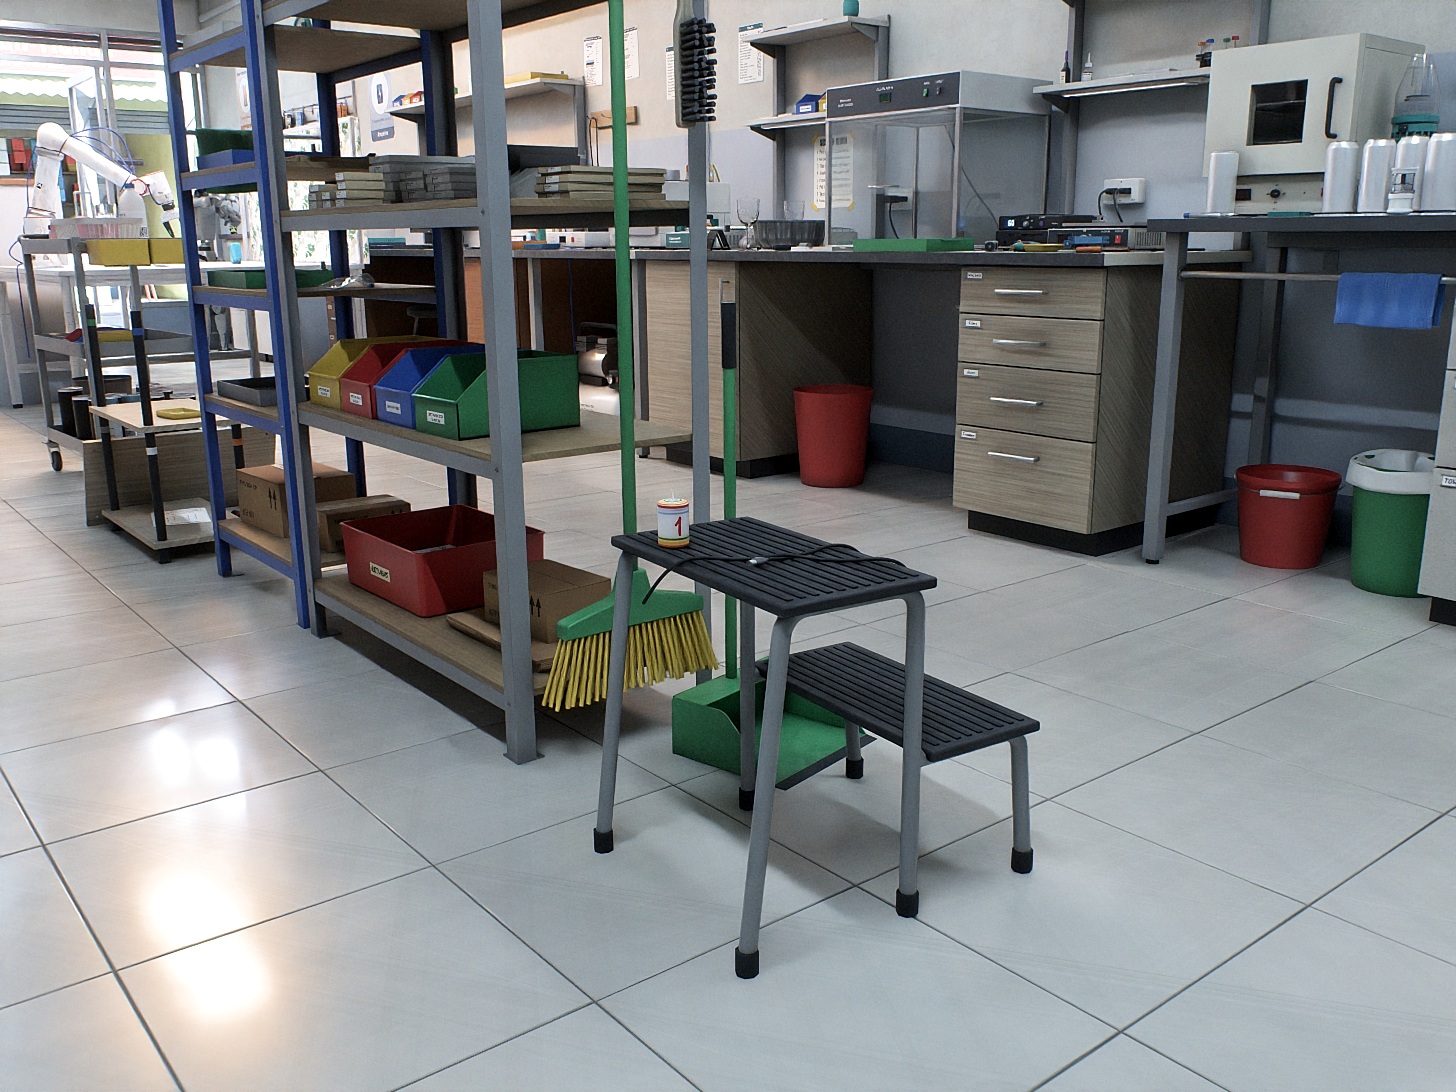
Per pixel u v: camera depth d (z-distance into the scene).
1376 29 3.102
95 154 5.610
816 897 1.599
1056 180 3.905
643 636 2.045
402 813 1.842
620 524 3.696
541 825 1.801
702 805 1.862
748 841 1.749
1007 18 3.950
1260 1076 1.249
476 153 1.800
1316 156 2.864
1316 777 1.939
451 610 2.411
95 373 3.550
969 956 1.464
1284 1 3.268
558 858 1.704
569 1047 1.305
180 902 1.595
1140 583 3.031
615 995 1.394
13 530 3.676
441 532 2.759
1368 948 1.471
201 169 2.880
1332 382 3.331
